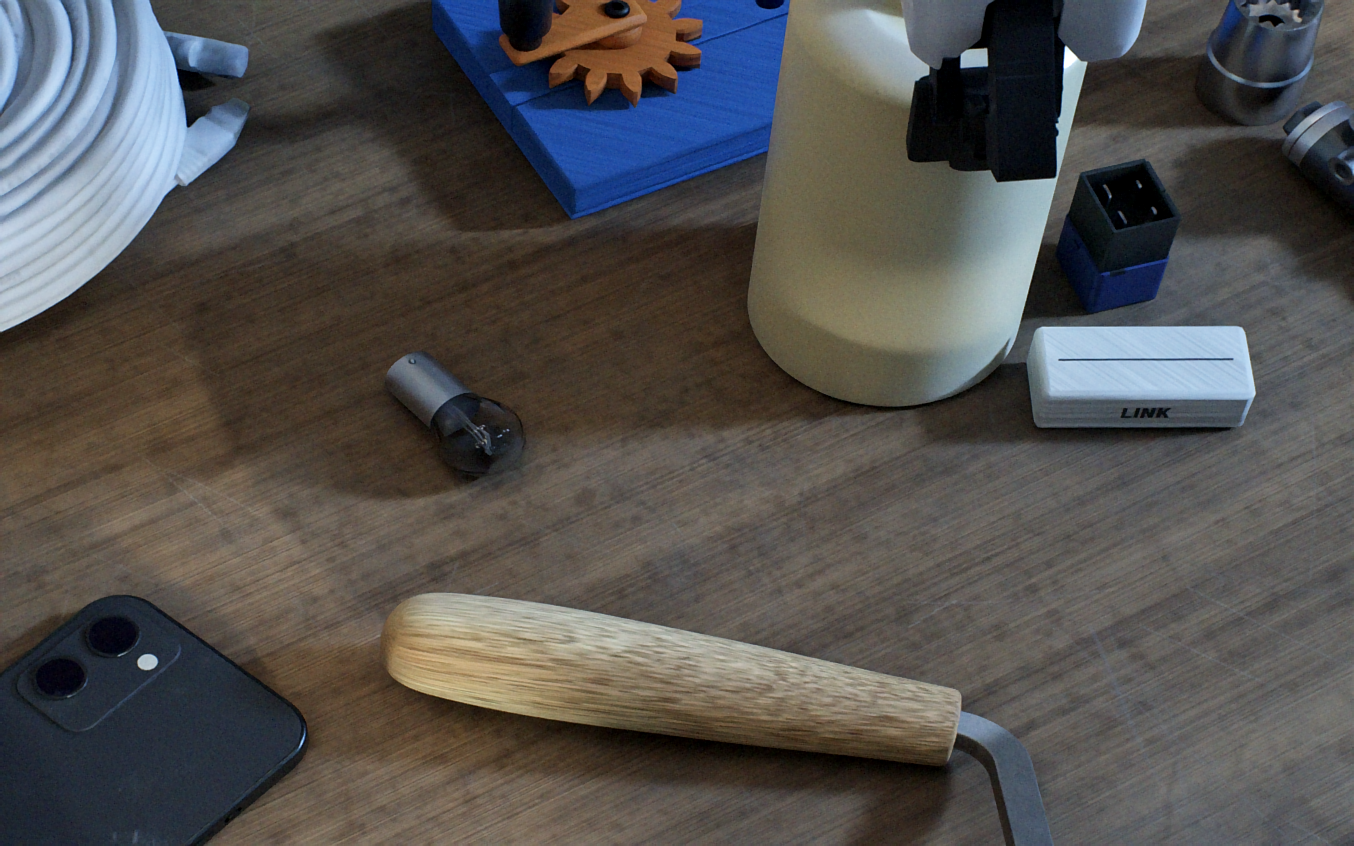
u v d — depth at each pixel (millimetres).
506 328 855
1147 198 849
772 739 767
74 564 806
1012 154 643
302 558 809
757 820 770
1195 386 828
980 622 806
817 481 830
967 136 666
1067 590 813
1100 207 835
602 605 805
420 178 884
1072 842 770
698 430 838
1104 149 901
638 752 780
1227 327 841
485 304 860
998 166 645
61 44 834
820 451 835
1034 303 867
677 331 857
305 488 822
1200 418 837
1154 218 839
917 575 814
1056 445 839
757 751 782
